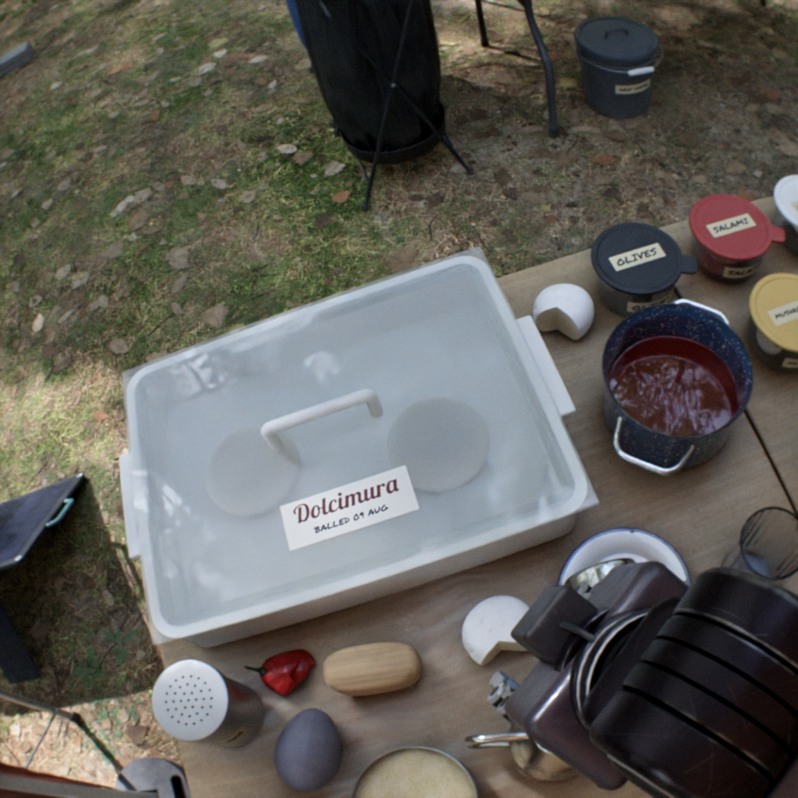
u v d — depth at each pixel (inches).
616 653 10.67
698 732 7.01
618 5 99.86
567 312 30.13
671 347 28.57
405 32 65.92
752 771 6.72
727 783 6.67
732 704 7.02
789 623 7.21
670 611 10.04
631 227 30.99
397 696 25.42
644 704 7.67
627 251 30.38
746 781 6.70
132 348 81.70
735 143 80.37
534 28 75.01
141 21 127.17
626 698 8.02
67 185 101.51
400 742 24.54
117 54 121.28
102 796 46.05
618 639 10.72
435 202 83.52
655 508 26.95
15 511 69.27
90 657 63.92
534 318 31.19
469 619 25.04
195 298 83.43
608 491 27.69
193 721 22.40
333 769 23.07
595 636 11.33
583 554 26.17
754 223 29.89
